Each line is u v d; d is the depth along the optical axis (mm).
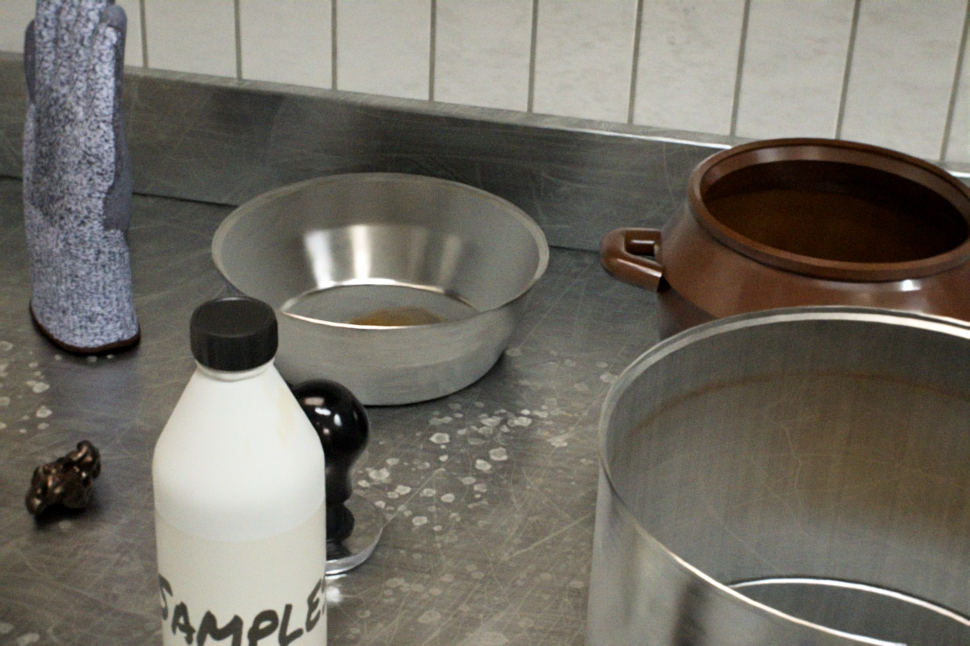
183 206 1240
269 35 1198
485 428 1010
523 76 1175
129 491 943
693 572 642
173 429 724
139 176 1246
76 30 974
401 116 1183
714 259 956
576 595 882
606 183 1176
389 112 1183
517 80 1177
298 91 1197
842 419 846
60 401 1017
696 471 839
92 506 930
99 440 984
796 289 928
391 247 1144
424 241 1141
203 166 1232
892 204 1075
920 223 1066
